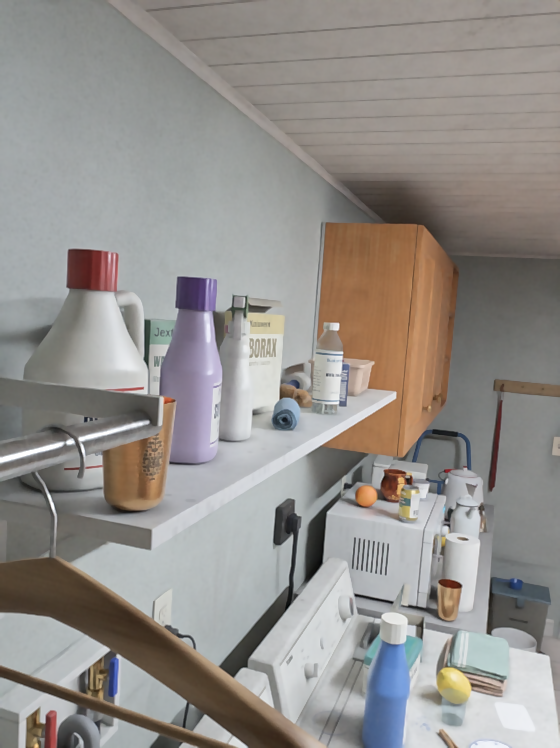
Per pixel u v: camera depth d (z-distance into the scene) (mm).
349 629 1957
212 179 1319
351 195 2363
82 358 717
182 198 1210
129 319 799
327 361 1414
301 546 2238
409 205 2522
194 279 897
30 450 418
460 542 2137
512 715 1581
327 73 1209
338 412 1477
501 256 3920
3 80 772
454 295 3435
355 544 2187
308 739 403
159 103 1102
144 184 1083
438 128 1500
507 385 3952
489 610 4086
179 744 1441
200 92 1235
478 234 3173
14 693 880
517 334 3927
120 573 1134
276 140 1631
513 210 2468
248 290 1558
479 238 3316
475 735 1495
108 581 1100
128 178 1038
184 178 1209
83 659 975
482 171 1885
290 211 1787
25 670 918
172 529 665
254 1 947
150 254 1123
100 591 449
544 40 1007
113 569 1111
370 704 1402
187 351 889
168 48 1102
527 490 3973
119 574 1131
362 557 2182
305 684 1562
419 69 1158
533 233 3014
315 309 2112
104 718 1071
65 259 912
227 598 1629
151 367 1010
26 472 421
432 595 2261
